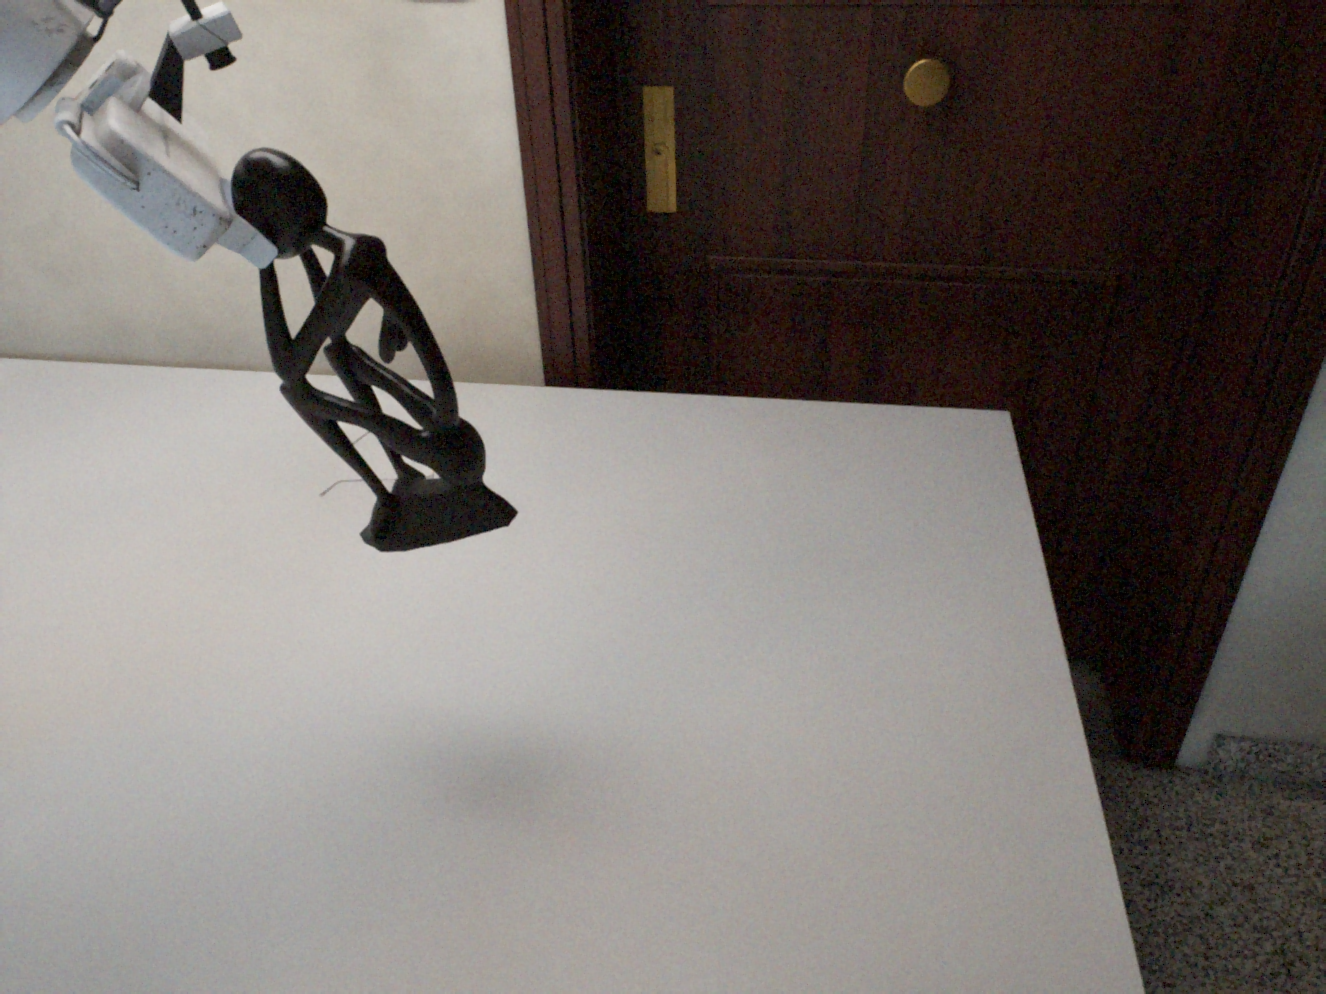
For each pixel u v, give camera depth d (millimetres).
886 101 1471
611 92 1491
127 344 1667
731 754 891
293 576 1121
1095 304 1579
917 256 1589
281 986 723
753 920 756
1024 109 1444
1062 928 744
